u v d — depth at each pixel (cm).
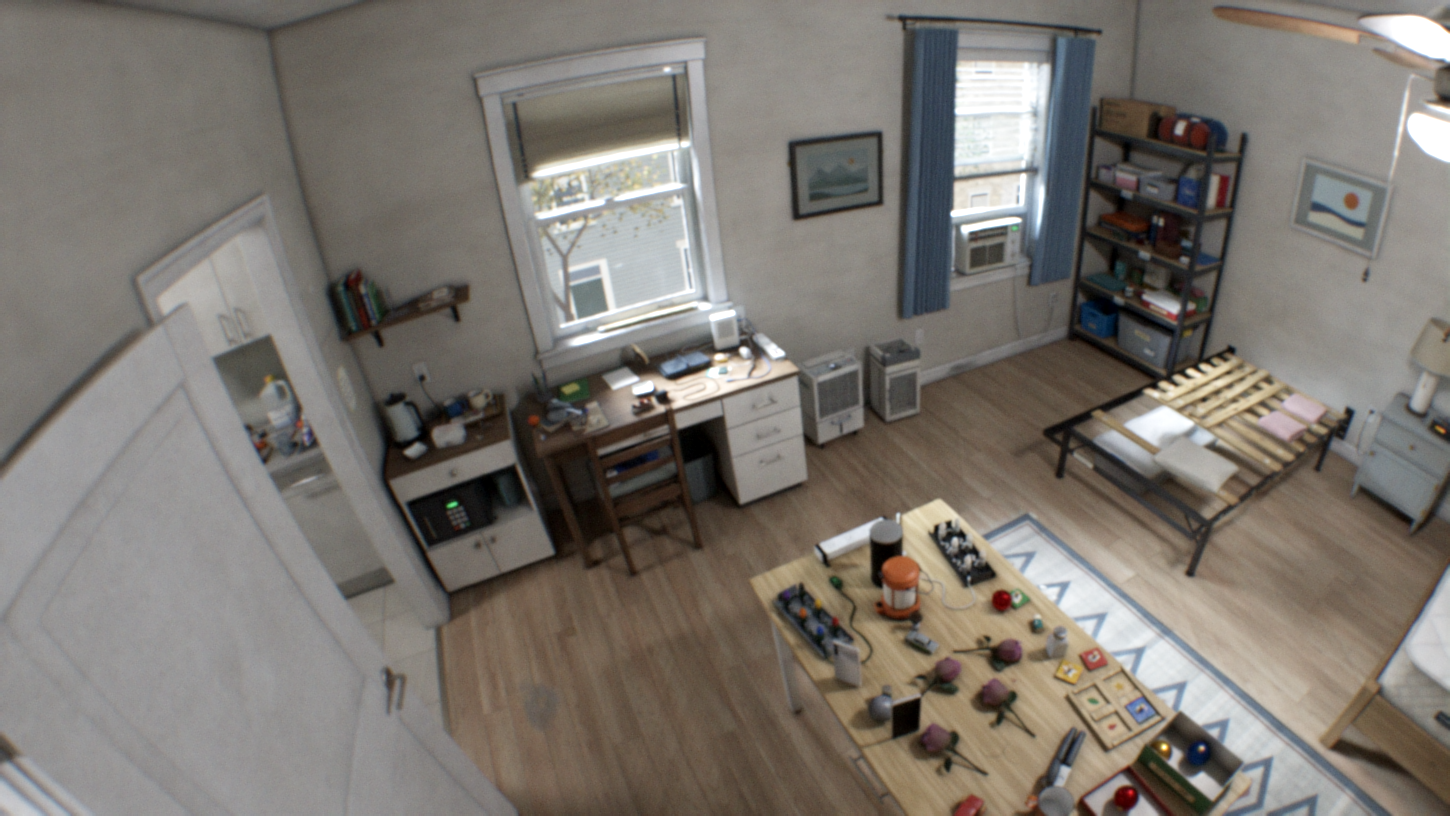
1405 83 257.5
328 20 172.2
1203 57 362.6
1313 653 247.4
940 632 183.7
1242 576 291.0
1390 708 179.6
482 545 277.7
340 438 205.5
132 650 53.6
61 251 54.8
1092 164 437.4
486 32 213.6
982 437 396.2
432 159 226.9
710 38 268.0
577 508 342.7
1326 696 227.7
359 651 127.9
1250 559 300.2
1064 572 300.1
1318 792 191.9
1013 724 156.9
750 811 204.3
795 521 335.0
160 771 51.3
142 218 82.9
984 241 412.6
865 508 343.1
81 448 50.5
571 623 274.2
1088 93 383.7
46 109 46.0
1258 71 333.7
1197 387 374.5
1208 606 277.0
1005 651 171.6
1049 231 429.7
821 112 316.9
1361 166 300.5
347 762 106.2
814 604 184.8
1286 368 392.1
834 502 347.5
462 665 248.7
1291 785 196.7
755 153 309.8
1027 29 353.8
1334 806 185.6
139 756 48.2
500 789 201.6
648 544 319.7
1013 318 468.2
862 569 205.5
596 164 272.6
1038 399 432.6
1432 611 187.4
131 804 42.4
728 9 264.8
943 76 326.4
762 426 318.6
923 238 378.2
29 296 46.3
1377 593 271.7
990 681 163.8
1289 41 307.1
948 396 436.9
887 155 350.1
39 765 29.1
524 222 270.2
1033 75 386.5
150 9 75.4
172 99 93.5
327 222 210.8
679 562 309.4
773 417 319.7
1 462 37.9
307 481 232.3
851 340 399.7
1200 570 296.6
